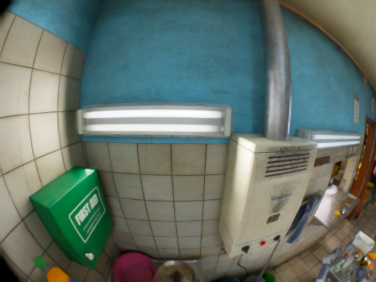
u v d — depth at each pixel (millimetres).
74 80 380
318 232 1061
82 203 307
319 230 1050
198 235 672
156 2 411
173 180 581
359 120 806
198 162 583
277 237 469
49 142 269
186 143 560
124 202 567
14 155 102
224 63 521
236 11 474
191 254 708
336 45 597
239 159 463
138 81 484
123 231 599
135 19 417
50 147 273
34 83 165
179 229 643
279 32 363
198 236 674
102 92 463
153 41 459
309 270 750
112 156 520
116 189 549
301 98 610
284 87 404
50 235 158
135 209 582
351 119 757
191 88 523
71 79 359
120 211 573
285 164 391
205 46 496
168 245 662
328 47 587
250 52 526
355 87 716
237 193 461
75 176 340
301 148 394
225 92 545
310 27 538
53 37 175
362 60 562
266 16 369
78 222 254
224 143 585
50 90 250
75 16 227
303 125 642
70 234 194
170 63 490
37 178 189
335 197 991
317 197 698
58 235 163
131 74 473
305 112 630
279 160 385
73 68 353
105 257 432
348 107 720
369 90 820
